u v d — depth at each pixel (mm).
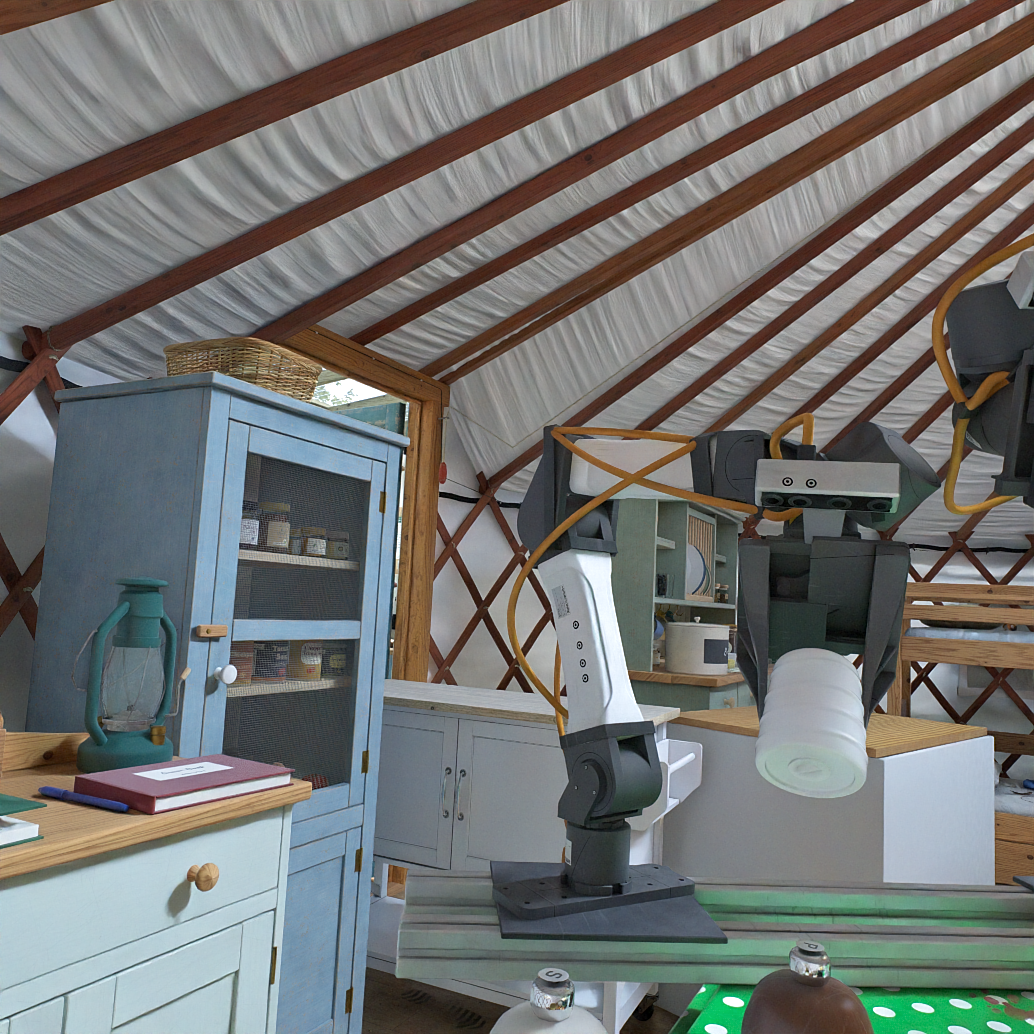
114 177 1378
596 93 1756
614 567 3055
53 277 1622
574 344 3161
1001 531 4643
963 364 578
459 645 3446
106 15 1114
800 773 503
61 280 1642
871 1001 716
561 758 2022
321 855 1713
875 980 743
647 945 731
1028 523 4562
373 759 1863
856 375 3488
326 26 1297
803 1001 302
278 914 1190
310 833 1684
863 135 2450
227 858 1107
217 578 1477
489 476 3622
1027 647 3556
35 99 1198
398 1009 2193
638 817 1928
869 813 1924
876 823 1911
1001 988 751
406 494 3342
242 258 1754
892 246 2773
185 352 1635
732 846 2165
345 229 1874
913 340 3317
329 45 1344
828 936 751
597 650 819
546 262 2809
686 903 800
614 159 1948
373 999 2240
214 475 1471
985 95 2356
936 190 2639
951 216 2757
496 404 3412
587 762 797
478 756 2117
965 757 2265
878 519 621
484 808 2093
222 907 1104
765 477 563
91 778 1077
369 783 1850
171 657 1334
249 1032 1141
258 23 1232
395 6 1319
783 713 500
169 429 1506
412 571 3285
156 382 1515
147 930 999
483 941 720
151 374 2132
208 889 1041
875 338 3304
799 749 488
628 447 809
